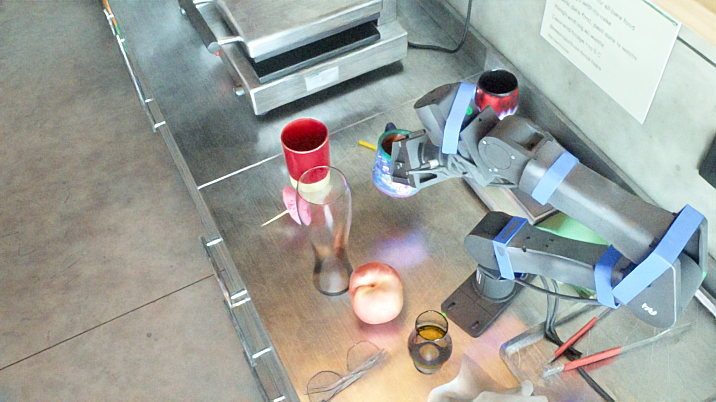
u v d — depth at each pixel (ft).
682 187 3.424
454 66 4.710
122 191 8.049
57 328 6.934
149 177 8.168
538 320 3.463
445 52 4.808
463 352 3.371
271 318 3.540
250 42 4.000
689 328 3.345
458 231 3.833
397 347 3.404
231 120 4.476
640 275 2.546
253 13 4.164
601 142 3.878
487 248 3.238
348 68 4.501
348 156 4.228
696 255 2.673
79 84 9.292
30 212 7.911
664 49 3.156
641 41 3.269
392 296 3.320
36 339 6.866
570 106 4.011
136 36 5.084
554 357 3.287
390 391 3.262
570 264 2.910
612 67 3.527
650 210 2.557
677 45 3.096
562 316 3.412
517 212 3.809
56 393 6.493
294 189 4.080
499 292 3.450
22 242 7.643
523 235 3.137
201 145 4.345
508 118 2.819
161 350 6.726
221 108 4.552
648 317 2.667
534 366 3.298
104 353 6.734
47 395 6.484
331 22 4.168
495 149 2.785
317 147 3.792
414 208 3.949
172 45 4.997
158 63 4.875
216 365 6.599
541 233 3.112
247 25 4.092
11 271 7.402
